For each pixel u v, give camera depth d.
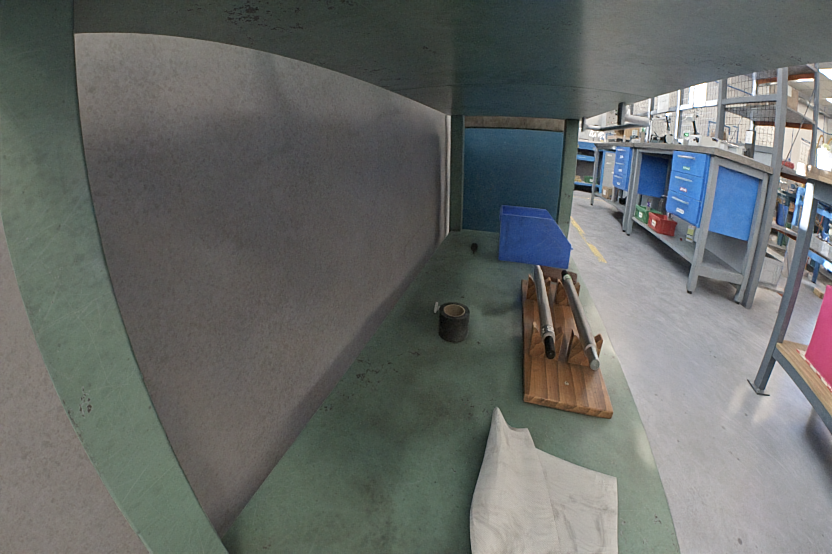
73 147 0.090
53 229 0.086
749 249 1.260
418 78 0.462
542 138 1.112
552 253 0.810
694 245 1.893
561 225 0.996
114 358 0.123
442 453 0.336
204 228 0.272
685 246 1.857
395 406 0.405
